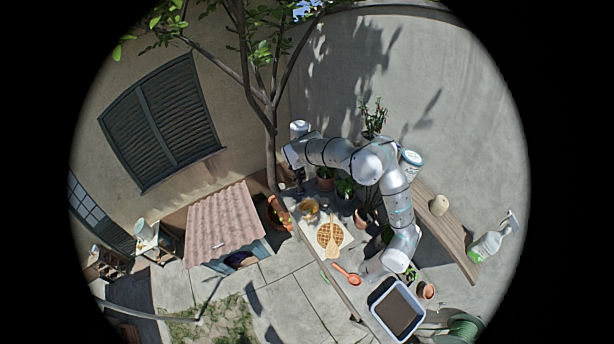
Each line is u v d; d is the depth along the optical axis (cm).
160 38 26.0
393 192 40.3
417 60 31.1
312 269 154.0
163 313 96.5
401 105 50.4
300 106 133.0
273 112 90.5
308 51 81.8
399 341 34.9
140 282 117.1
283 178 219.1
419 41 24.5
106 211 77.4
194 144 128.3
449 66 21.0
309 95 111.4
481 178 26.2
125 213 102.2
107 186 70.5
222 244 100.6
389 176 40.9
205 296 128.4
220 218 129.7
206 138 132.3
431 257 58.9
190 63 74.9
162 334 72.3
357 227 94.0
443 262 50.3
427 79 32.6
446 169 41.8
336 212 105.6
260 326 110.2
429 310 59.3
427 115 41.1
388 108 57.6
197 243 109.3
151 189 114.0
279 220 189.5
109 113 44.2
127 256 130.2
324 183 113.2
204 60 78.0
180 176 133.0
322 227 94.4
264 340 98.8
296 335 103.4
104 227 81.4
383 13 26.1
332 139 47.7
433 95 34.1
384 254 47.3
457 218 40.4
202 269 152.6
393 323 46.4
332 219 95.9
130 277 115.7
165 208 141.3
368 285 69.2
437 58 23.2
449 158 38.9
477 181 28.3
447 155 39.4
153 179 115.5
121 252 118.0
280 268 156.8
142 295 103.0
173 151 118.7
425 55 26.7
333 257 79.5
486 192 24.7
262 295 135.2
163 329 78.8
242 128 141.9
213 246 105.3
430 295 49.8
